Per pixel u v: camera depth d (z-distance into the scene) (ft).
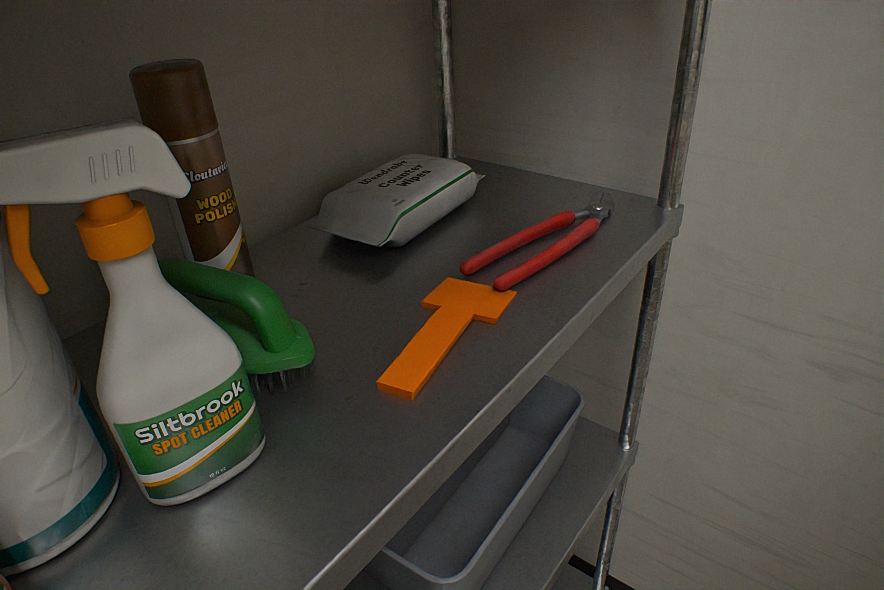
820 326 2.284
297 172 2.276
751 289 2.397
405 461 1.224
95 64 1.586
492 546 2.203
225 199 1.585
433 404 1.367
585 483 2.744
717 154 2.239
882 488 2.412
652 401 2.989
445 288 1.779
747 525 2.962
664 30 2.153
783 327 2.382
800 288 2.268
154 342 0.993
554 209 2.255
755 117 2.094
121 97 1.670
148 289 0.968
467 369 1.469
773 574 2.997
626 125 2.416
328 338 1.610
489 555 2.218
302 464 1.230
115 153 0.859
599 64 2.368
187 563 1.039
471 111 2.872
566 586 3.690
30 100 1.486
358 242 2.098
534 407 2.933
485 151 2.931
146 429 1.026
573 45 2.399
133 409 1.002
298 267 1.963
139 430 1.022
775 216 2.207
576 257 1.927
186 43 1.773
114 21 1.590
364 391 1.418
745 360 2.558
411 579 2.108
